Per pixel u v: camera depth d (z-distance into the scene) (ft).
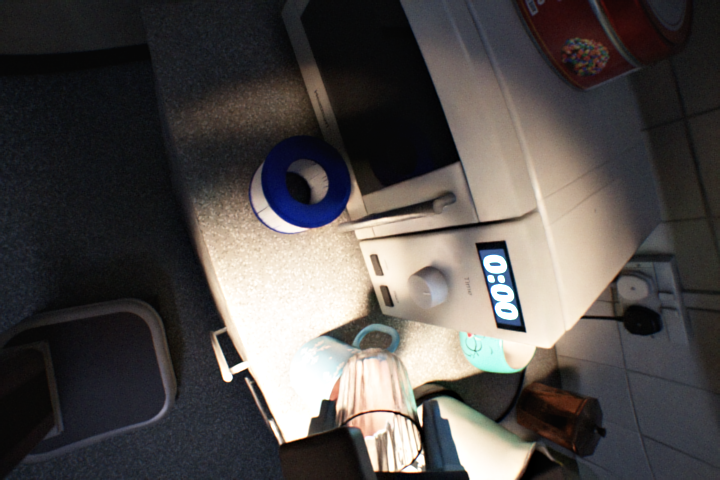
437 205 0.820
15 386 2.038
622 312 1.654
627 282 1.534
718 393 1.478
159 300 3.680
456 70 0.772
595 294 0.906
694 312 1.445
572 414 1.671
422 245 1.122
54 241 3.199
